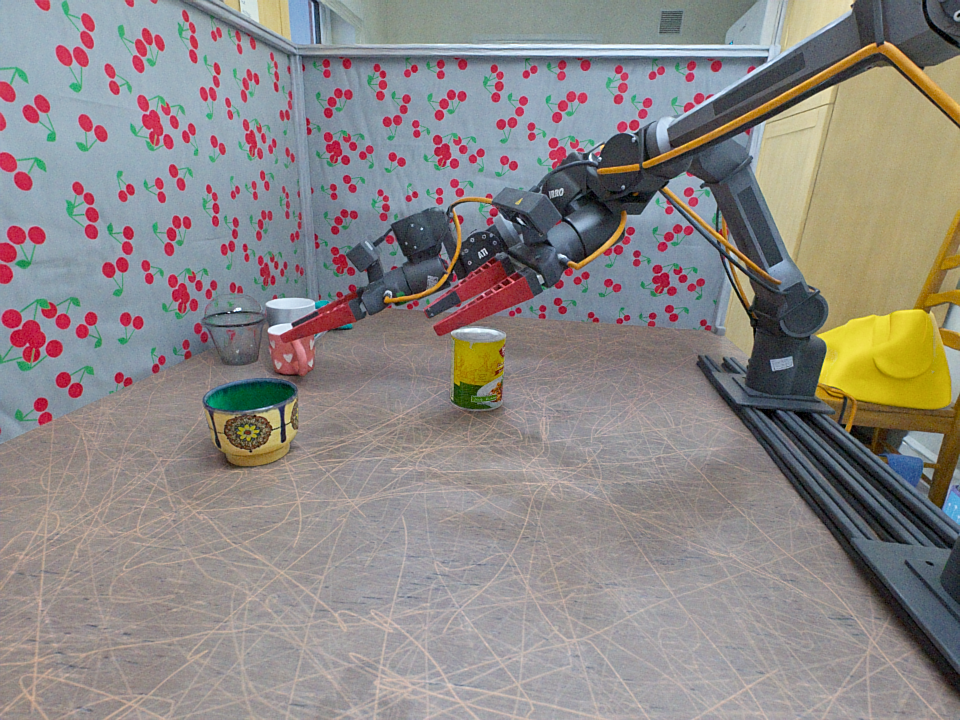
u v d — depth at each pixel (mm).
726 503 510
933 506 482
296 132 1140
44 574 387
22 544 418
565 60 1034
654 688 316
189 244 839
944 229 1796
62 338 632
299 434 617
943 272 1675
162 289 789
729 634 357
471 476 541
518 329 1117
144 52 719
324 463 555
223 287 936
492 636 348
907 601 358
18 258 572
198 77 828
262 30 964
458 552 427
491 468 558
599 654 338
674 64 1009
